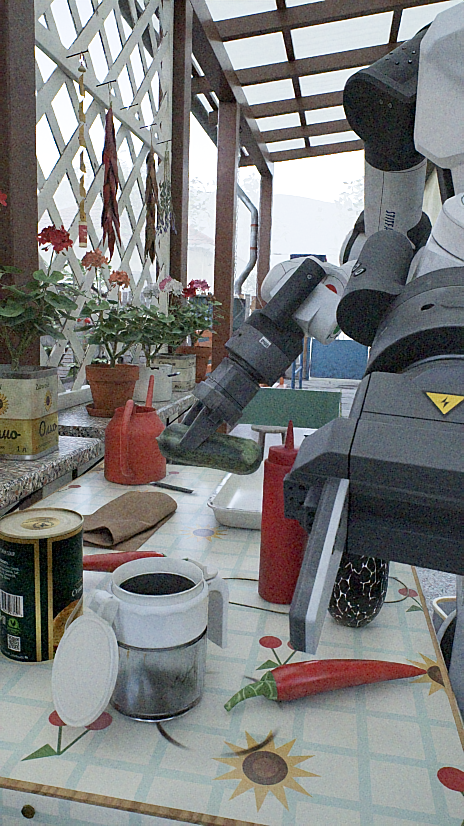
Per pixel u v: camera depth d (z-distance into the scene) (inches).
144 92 89.38
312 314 30.77
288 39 137.56
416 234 36.77
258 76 150.46
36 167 55.17
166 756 17.21
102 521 35.26
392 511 9.41
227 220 152.02
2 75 49.99
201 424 30.67
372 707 19.71
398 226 36.18
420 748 17.88
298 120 197.20
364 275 13.46
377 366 11.25
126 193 84.59
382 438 8.95
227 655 22.46
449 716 19.38
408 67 29.00
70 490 42.65
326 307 30.70
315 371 416.34
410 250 15.43
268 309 29.84
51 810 15.83
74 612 22.08
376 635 24.25
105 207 71.70
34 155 54.69
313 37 140.69
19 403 43.55
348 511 9.69
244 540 34.15
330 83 168.90
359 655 22.76
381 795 16.05
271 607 26.32
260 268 229.75
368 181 34.66
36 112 59.29
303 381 409.45
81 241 64.99
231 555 31.93
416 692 20.59
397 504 9.29
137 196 650.64
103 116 75.92
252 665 21.87
